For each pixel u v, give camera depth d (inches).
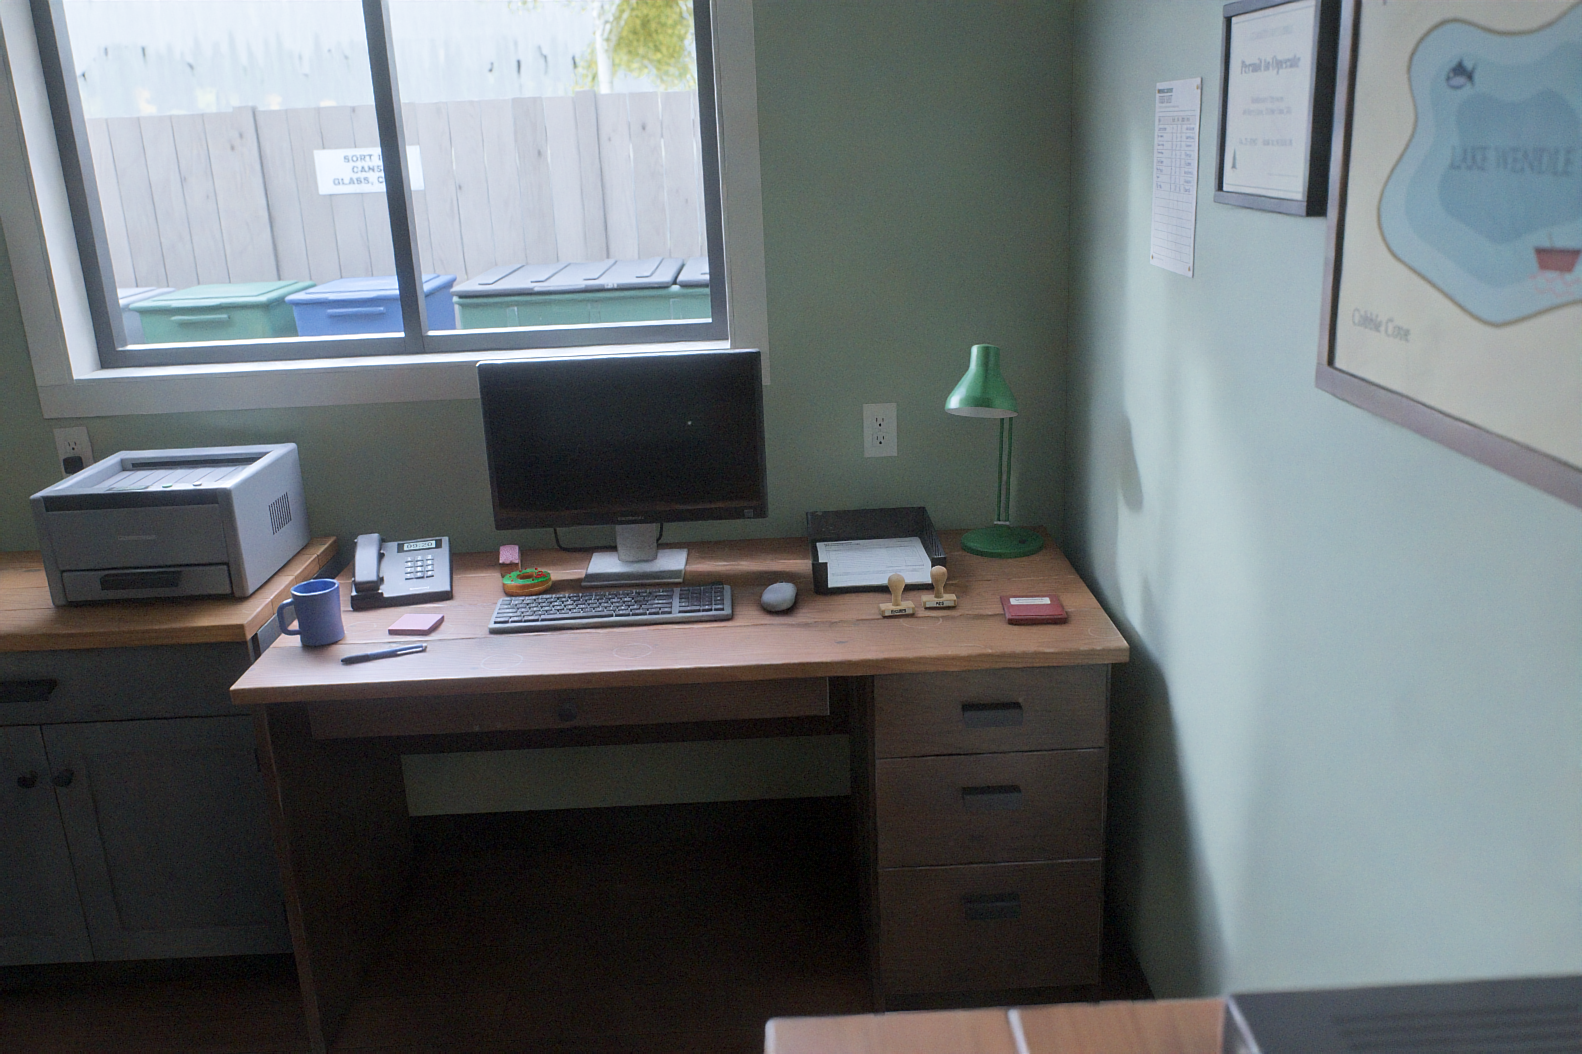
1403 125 48.13
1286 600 63.57
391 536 112.04
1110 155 92.02
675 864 117.34
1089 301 100.13
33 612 95.00
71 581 94.51
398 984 102.17
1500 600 44.49
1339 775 58.31
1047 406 109.83
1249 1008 28.81
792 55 101.26
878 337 107.84
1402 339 49.01
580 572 104.59
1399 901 53.01
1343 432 56.27
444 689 85.24
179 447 109.39
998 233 105.55
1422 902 51.05
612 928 108.23
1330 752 59.18
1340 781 58.24
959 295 106.95
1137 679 91.44
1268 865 67.63
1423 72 46.48
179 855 97.62
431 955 105.67
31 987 103.58
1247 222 66.36
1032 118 102.98
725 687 86.78
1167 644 83.83
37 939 99.16
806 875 114.69
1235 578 70.62
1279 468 63.68
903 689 86.73
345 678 85.72
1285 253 61.66
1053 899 91.68
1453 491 47.27
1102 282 95.94
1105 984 98.45
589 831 120.53
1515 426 41.75
